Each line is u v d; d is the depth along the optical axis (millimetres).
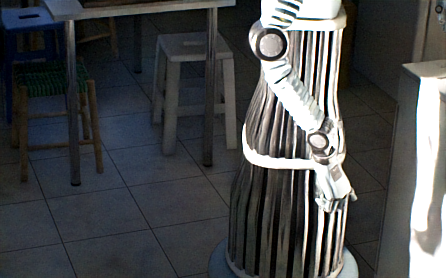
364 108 4461
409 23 4241
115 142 4051
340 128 2481
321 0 2361
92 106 3666
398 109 2734
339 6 2396
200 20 5521
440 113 2523
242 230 2682
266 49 2255
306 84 2481
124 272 3171
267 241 2637
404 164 2742
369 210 3599
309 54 2443
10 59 4078
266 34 2243
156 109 4201
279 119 2514
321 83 2482
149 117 4291
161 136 4118
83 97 3940
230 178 3795
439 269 2628
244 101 4487
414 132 2665
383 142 4137
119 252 3281
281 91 2327
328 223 2633
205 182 3758
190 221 3485
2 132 4101
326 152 2401
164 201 3611
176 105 3883
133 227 3433
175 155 3960
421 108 2612
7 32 4028
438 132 2545
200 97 4513
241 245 2707
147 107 4389
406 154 2724
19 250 3267
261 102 2536
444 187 2551
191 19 5532
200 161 3919
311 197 2609
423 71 2639
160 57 4076
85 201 3590
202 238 3382
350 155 4013
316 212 2599
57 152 3948
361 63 4728
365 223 3511
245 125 2661
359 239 3408
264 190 2616
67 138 4070
